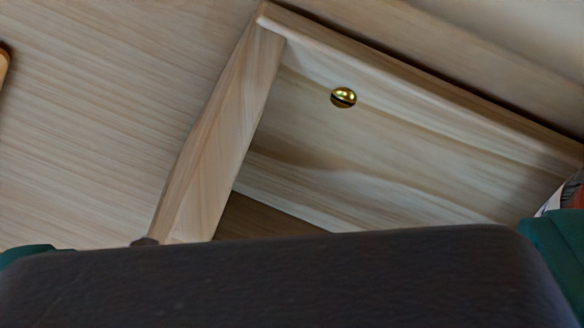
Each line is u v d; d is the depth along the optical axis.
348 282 0.058
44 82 0.326
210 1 0.296
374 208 0.320
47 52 0.318
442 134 0.296
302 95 0.295
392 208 0.318
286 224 0.326
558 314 0.053
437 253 0.060
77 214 0.364
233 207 0.322
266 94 0.273
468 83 0.300
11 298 0.059
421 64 0.299
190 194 0.261
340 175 0.313
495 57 0.293
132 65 0.316
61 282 0.060
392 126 0.297
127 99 0.325
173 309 0.056
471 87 0.301
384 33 0.294
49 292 0.059
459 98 0.293
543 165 0.298
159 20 0.304
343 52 0.286
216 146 0.266
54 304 0.058
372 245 0.062
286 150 0.310
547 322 0.052
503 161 0.299
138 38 0.309
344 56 0.285
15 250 0.153
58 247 0.377
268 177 0.318
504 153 0.297
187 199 0.261
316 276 0.059
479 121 0.292
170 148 0.336
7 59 0.315
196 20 0.301
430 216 0.318
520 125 0.296
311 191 0.319
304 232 0.327
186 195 0.261
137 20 0.305
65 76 0.323
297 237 0.065
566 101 0.299
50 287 0.060
